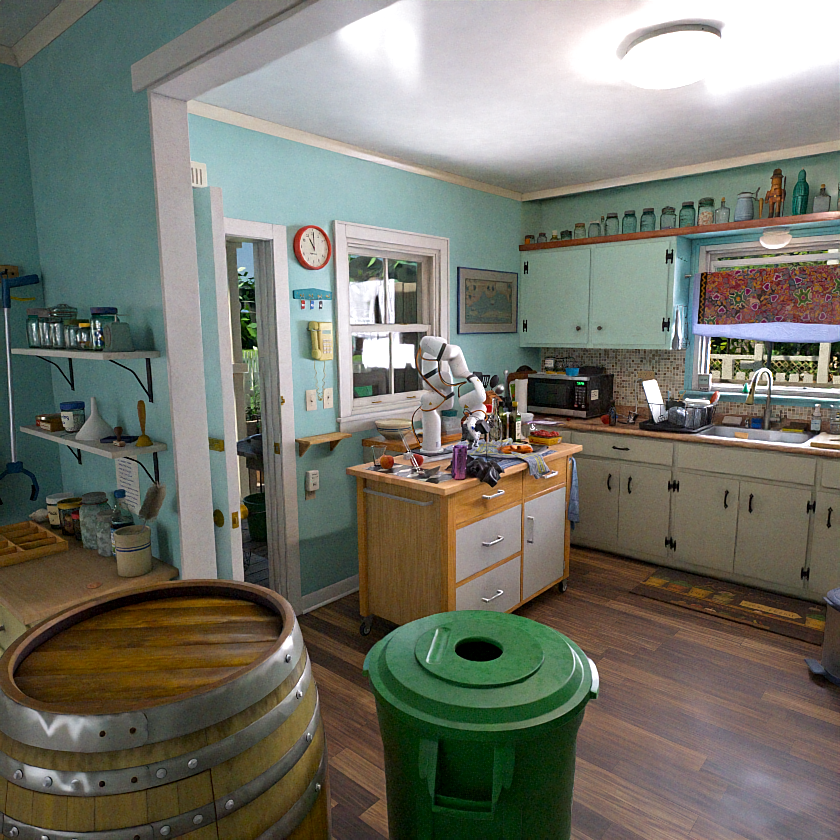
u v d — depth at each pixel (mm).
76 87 1996
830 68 2477
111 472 2188
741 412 4238
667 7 1988
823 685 2782
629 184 4487
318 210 3355
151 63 1652
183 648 1341
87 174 2022
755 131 3278
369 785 2199
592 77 2543
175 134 1761
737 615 3434
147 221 1802
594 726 2511
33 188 2337
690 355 4405
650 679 2840
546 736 1430
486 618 1848
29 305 2373
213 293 1967
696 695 2715
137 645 1356
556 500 3540
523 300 4894
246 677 1178
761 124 3164
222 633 1405
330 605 3625
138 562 1871
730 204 4131
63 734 1056
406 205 3858
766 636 3221
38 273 2385
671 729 2488
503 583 3195
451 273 4250
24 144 2311
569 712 1445
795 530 3558
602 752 2358
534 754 1423
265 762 1187
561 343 4724
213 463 2091
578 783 2200
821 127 3222
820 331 3796
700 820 2031
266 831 1177
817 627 3291
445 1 1938
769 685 2785
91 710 1069
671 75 2235
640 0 1943
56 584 1824
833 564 3455
